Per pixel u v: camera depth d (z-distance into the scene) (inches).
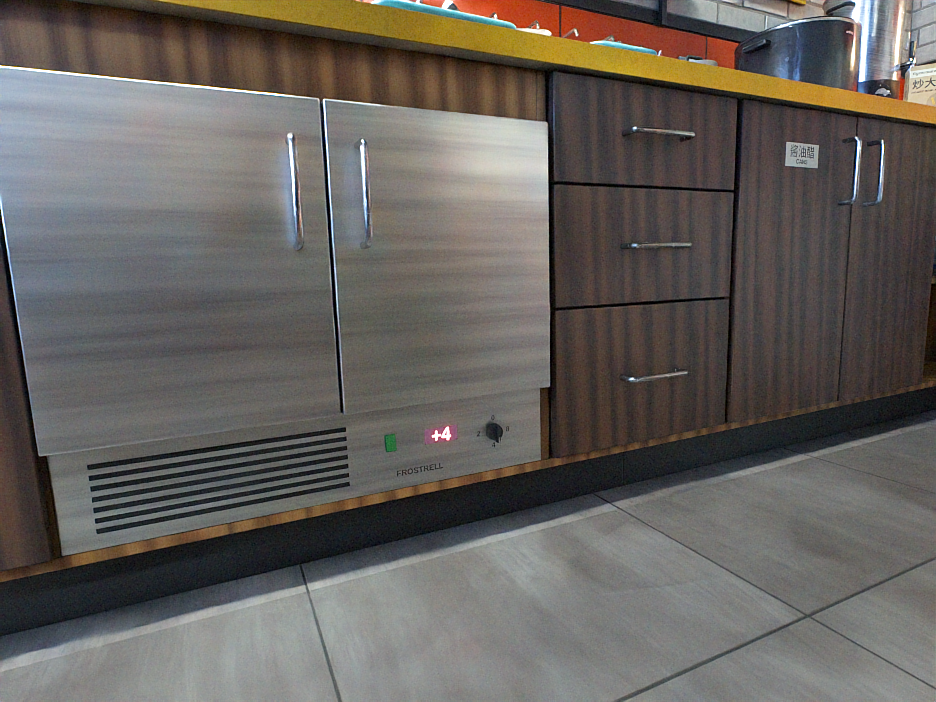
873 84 68.47
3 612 28.85
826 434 57.94
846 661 25.36
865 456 51.77
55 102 24.50
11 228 24.38
